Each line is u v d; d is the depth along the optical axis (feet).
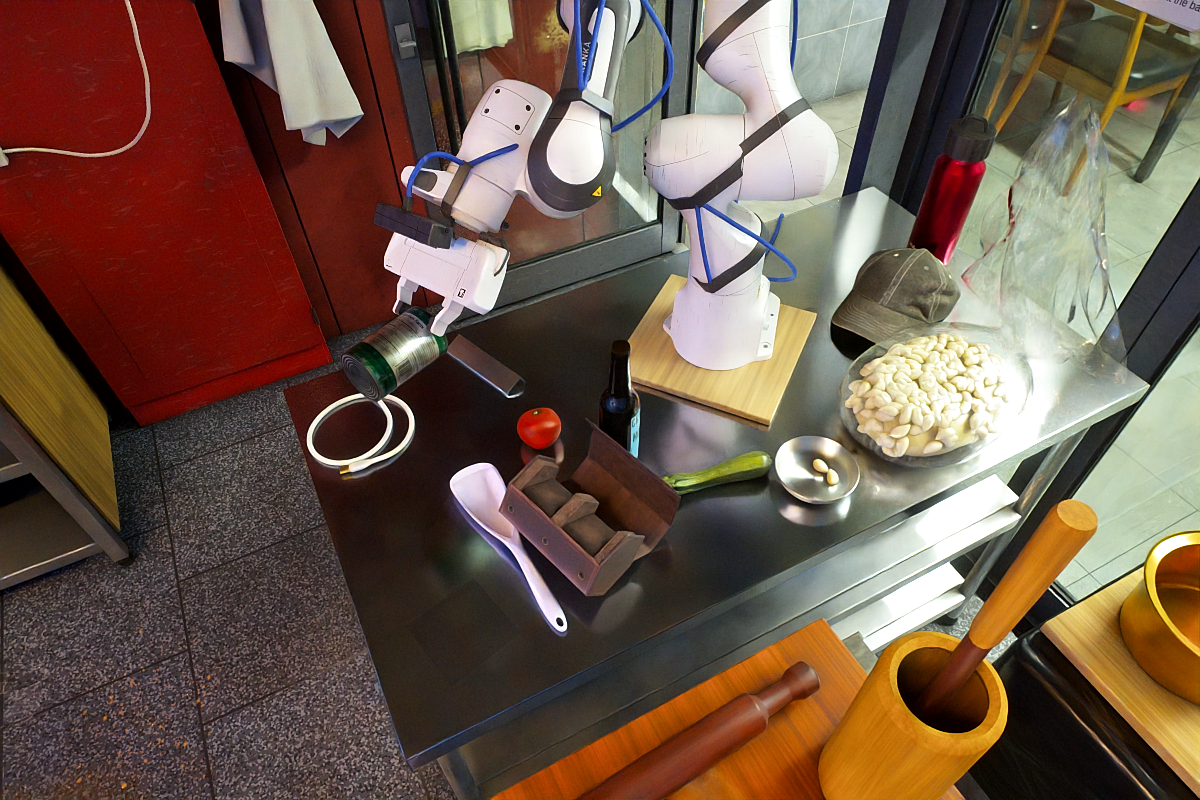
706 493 3.597
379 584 3.321
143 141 5.831
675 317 4.132
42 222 5.885
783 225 4.985
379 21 6.443
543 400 4.014
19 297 6.218
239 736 5.558
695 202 3.345
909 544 4.746
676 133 3.263
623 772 2.635
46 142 5.546
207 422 7.586
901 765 2.154
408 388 4.095
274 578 6.410
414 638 3.152
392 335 3.054
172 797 5.294
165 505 6.932
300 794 5.287
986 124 4.058
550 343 4.300
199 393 7.609
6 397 5.236
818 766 2.741
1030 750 2.934
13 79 5.216
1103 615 2.841
